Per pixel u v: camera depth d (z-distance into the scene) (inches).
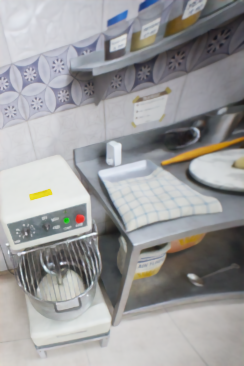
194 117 38.78
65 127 42.10
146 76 35.19
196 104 38.40
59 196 31.09
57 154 46.10
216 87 36.73
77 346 46.33
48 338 37.69
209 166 29.24
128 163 39.63
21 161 47.18
